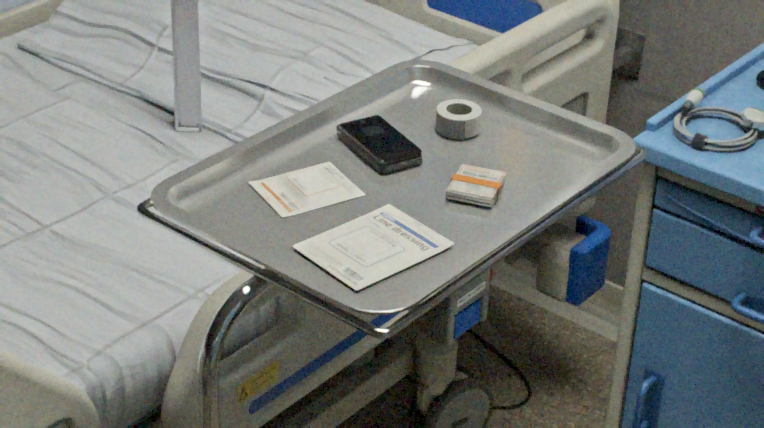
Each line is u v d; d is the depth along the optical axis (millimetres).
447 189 1582
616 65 2708
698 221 2130
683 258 2173
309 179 1595
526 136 1718
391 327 1374
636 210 2199
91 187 2117
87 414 1641
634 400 2345
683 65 2688
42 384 1566
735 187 2049
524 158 1674
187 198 1569
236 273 1936
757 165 2075
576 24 2195
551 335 3007
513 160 1669
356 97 1754
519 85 2128
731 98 2248
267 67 2307
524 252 2684
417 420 2660
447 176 1633
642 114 2789
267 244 1503
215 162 1601
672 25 2670
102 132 2252
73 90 2376
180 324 1842
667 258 2192
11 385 1530
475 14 2555
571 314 3064
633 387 2335
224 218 1543
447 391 2613
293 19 2463
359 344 2041
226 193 1586
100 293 1895
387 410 2788
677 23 2662
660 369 2285
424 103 1781
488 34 2548
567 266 2594
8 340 1805
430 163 1656
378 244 1495
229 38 2384
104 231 2019
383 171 1627
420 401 2617
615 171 1634
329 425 2450
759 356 2153
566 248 2619
